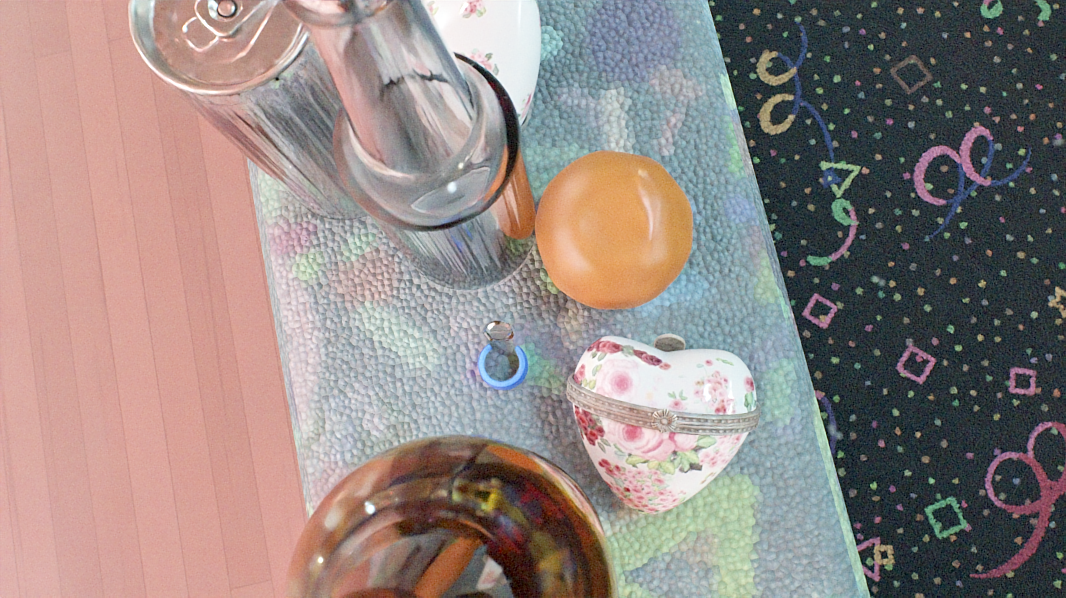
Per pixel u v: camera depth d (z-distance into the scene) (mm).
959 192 1322
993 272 1300
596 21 432
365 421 405
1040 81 1344
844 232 1320
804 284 1310
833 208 1327
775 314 410
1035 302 1290
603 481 396
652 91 425
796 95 1358
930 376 1280
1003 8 1365
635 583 388
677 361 363
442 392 406
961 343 1285
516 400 404
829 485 399
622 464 365
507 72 379
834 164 1338
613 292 369
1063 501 1243
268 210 430
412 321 412
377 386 408
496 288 413
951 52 1358
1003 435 1262
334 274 417
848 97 1354
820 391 1284
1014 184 1320
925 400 1275
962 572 1234
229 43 282
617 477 370
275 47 280
